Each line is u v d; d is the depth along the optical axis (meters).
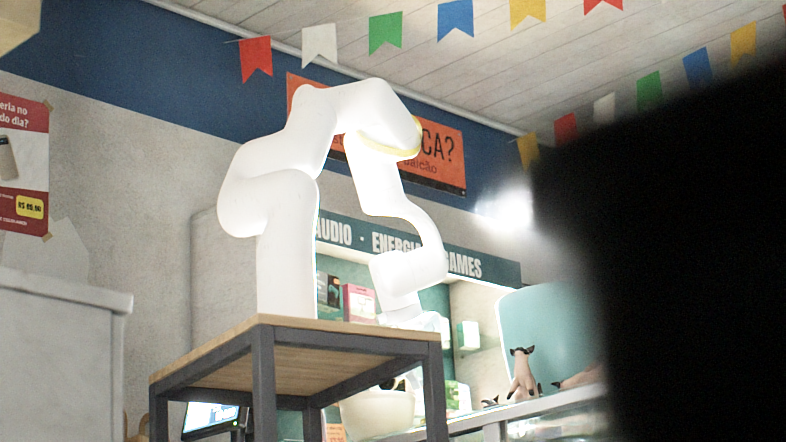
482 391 5.178
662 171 0.221
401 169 5.422
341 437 4.734
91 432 1.570
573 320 0.240
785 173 0.211
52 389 1.547
